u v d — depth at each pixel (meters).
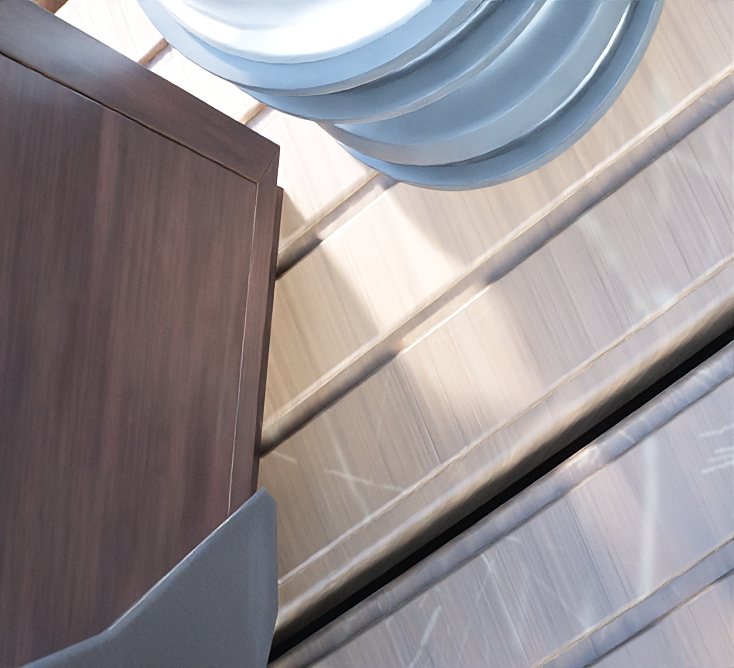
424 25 0.210
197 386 0.234
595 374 0.266
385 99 0.231
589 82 0.262
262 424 0.295
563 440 0.282
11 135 0.184
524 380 0.270
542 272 0.271
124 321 0.213
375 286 0.287
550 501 0.267
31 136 0.189
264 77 0.221
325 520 0.286
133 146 0.212
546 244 0.271
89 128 0.201
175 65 0.316
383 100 0.231
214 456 0.241
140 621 0.072
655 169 0.263
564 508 0.264
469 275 0.280
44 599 0.196
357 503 0.283
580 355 0.266
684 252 0.259
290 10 0.208
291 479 0.291
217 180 0.237
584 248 0.268
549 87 0.251
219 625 0.081
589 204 0.270
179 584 0.079
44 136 0.191
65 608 0.201
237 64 0.224
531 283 0.272
